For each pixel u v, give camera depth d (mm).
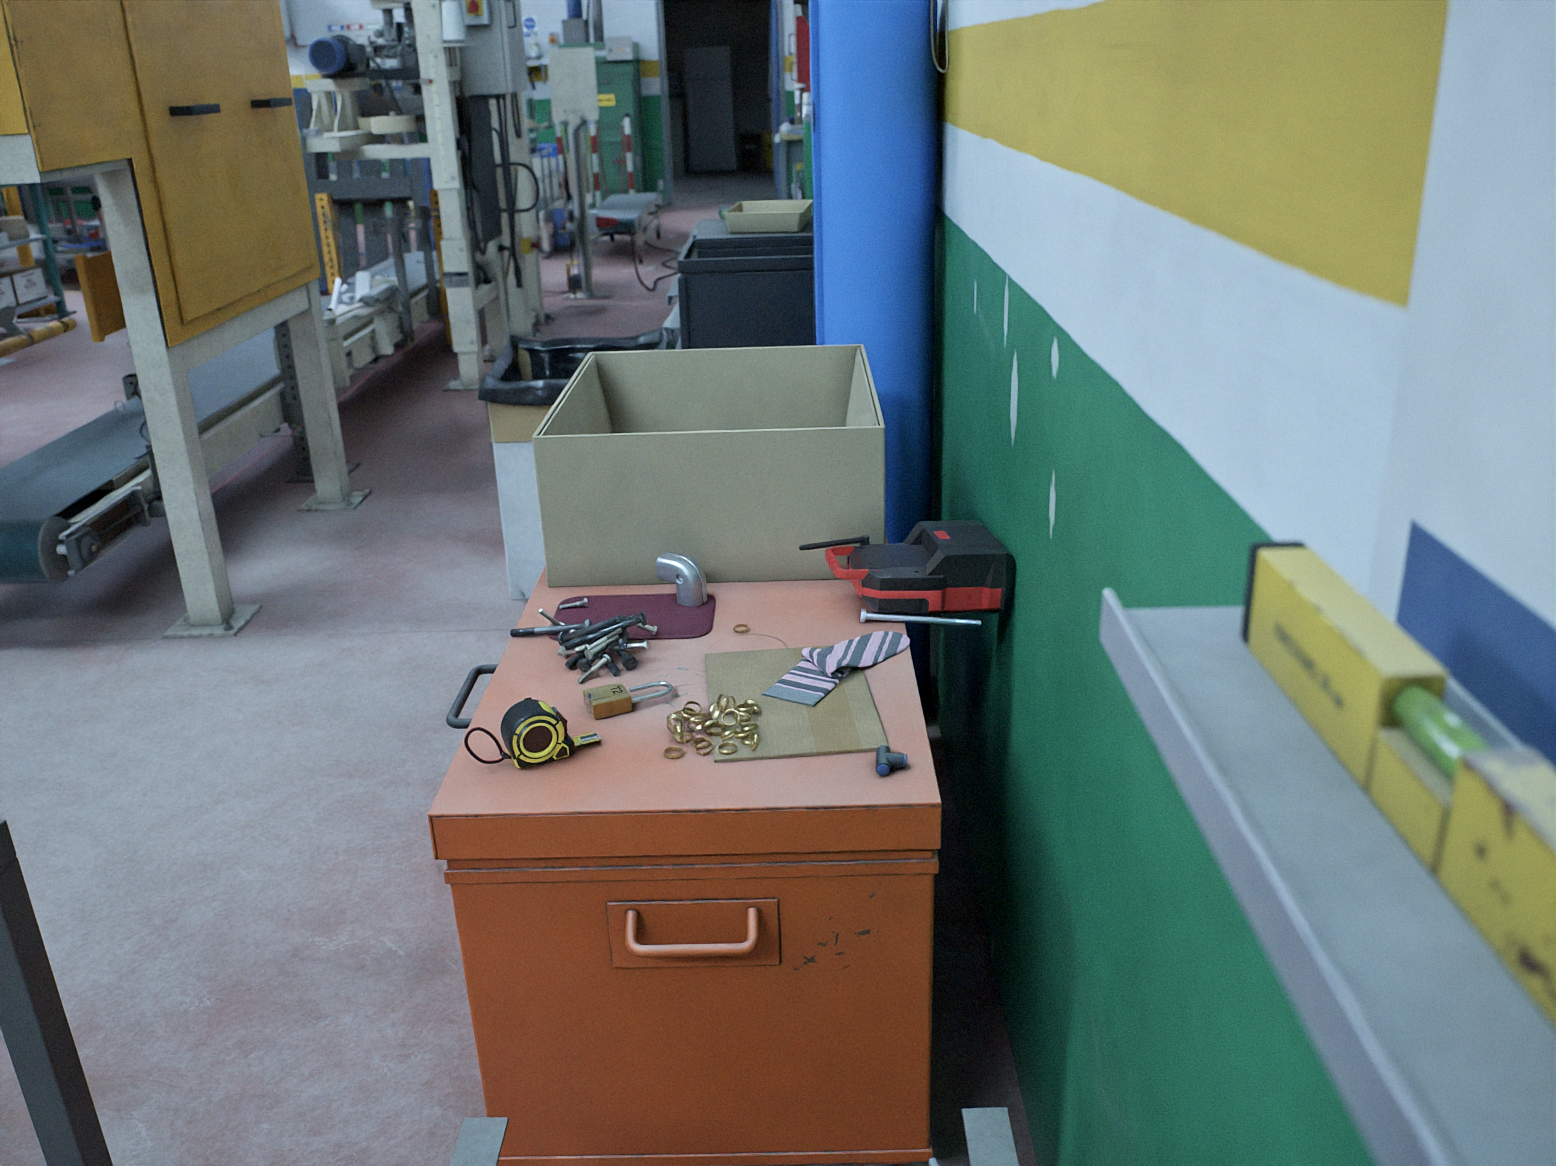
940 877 2120
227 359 4582
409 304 5593
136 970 1952
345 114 5409
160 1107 1687
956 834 2236
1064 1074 1377
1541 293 431
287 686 2854
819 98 2192
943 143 2248
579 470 1692
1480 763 359
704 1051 1345
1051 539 1379
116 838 2297
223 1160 1601
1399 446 540
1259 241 736
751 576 1747
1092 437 1173
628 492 1703
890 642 1550
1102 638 578
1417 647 430
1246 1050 793
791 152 6704
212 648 3056
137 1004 1879
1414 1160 285
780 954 1298
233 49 3236
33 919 1172
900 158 2171
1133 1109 1080
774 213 2708
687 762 1306
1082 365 1206
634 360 2157
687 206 12083
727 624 1622
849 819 1229
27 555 2924
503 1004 1323
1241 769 447
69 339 6855
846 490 1701
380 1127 1647
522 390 3072
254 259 3345
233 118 3231
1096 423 1156
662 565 1673
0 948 1142
